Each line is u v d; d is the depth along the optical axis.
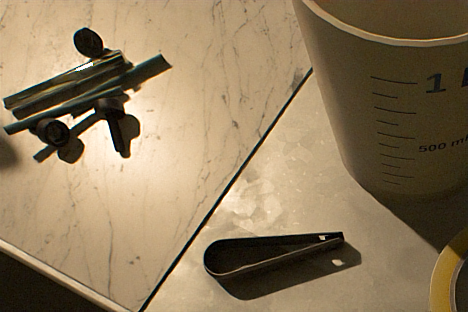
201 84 0.328
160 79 0.329
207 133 0.317
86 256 0.293
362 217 0.301
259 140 0.315
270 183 0.308
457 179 0.285
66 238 0.297
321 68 0.212
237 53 0.335
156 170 0.309
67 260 0.293
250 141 0.315
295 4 0.189
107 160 0.312
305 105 0.324
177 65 0.332
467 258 0.277
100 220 0.300
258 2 0.347
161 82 0.328
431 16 0.282
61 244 0.296
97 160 0.312
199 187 0.306
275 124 0.320
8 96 0.315
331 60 0.197
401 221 0.300
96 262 0.292
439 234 0.298
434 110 0.210
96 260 0.293
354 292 0.288
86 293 0.289
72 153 0.313
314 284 0.289
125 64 0.328
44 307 1.169
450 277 0.270
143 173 0.309
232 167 0.310
